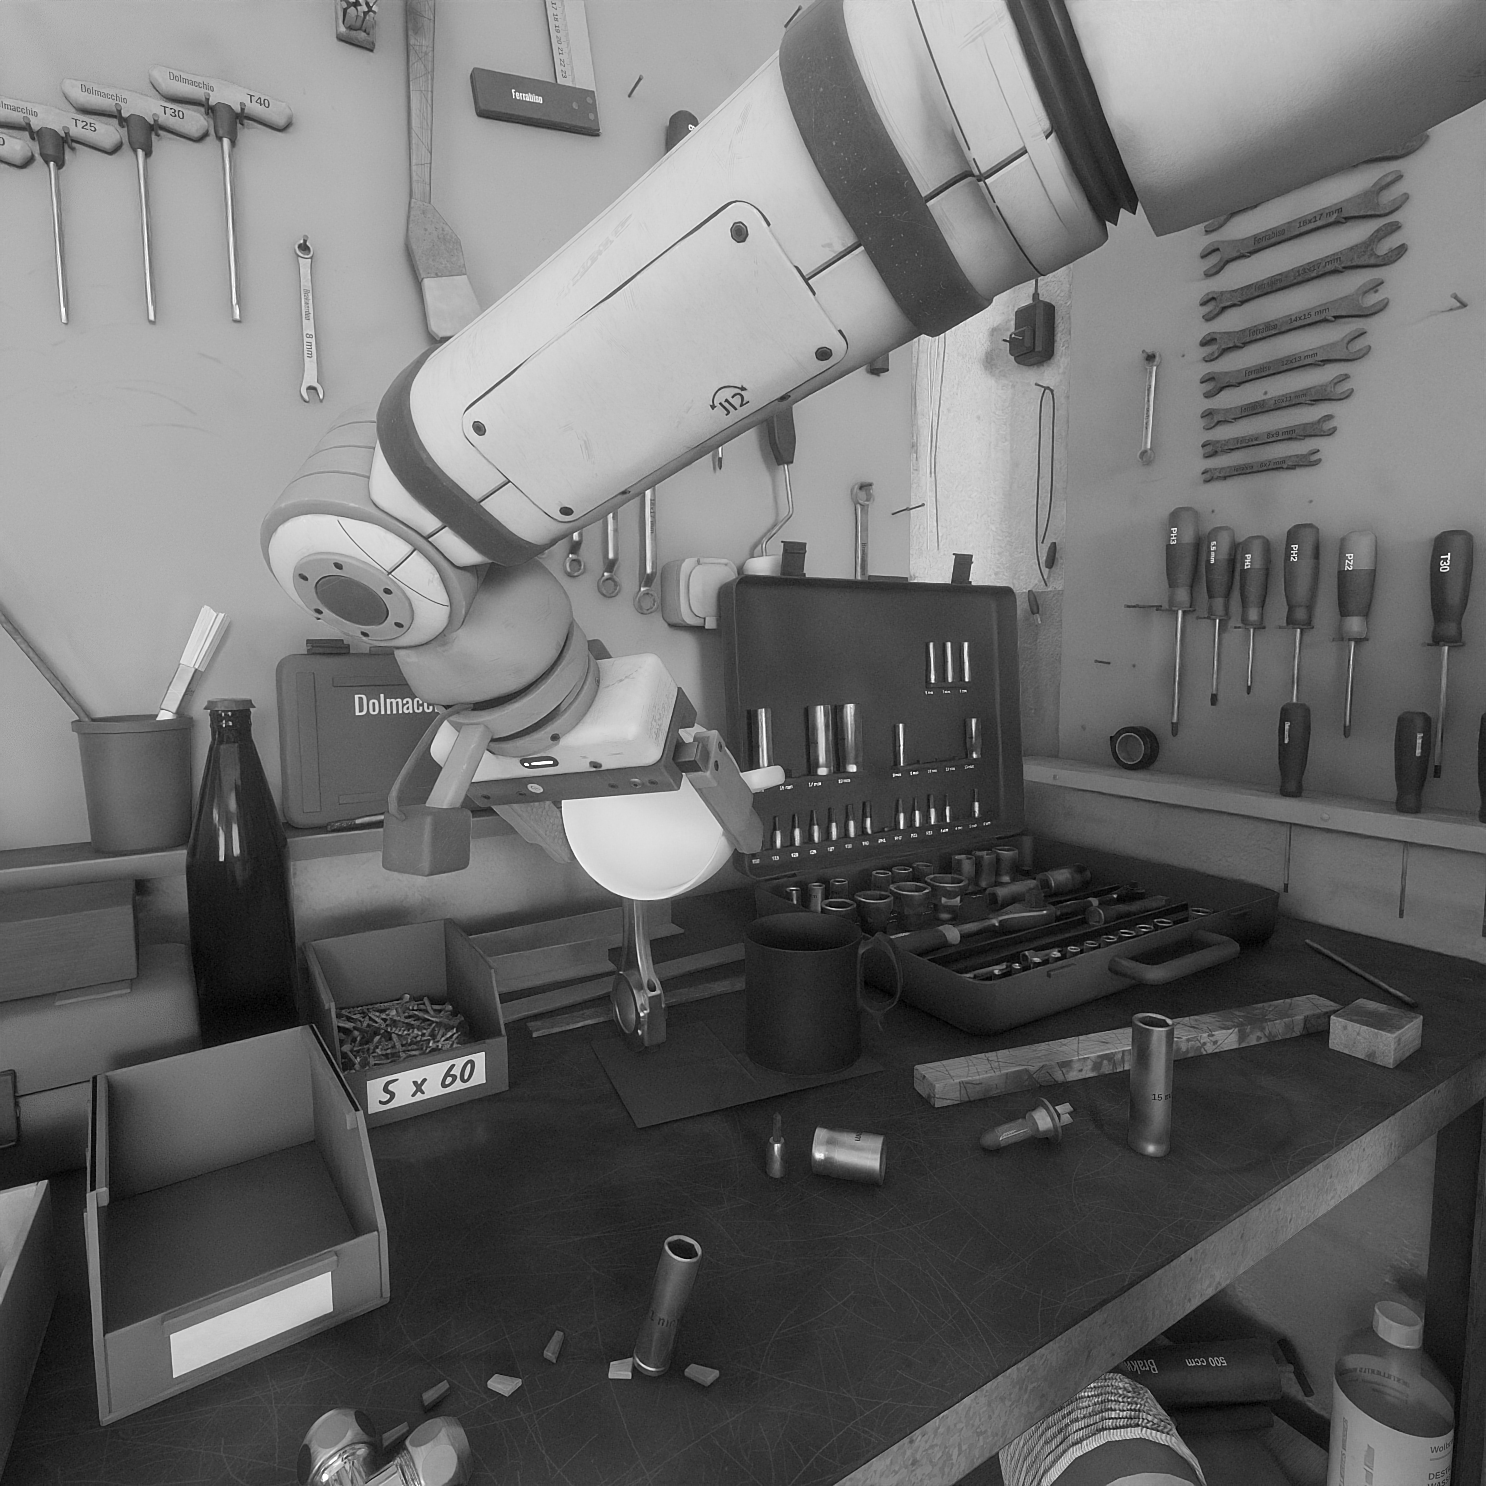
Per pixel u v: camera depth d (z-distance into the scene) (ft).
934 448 3.958
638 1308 1.280
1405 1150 1.859
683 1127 1.759
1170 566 3.271
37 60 2.139
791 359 0.713
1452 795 2.663
